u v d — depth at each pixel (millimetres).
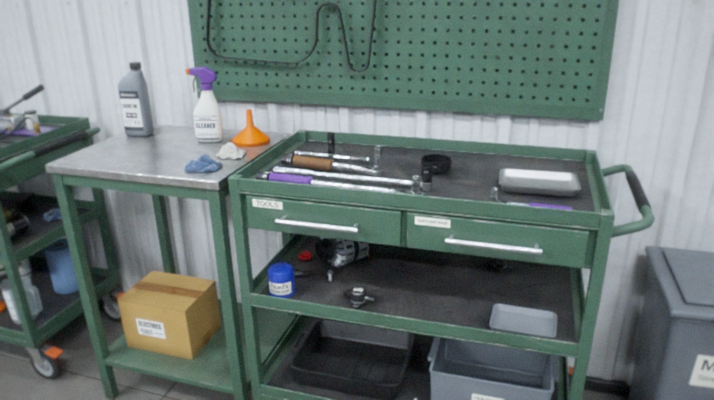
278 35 1847
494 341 1433
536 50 1629
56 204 2394
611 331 1924
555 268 1786
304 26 1810
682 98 1594
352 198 1403
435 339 1756
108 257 2376
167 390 2060
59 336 2375
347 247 1777
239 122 2060
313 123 1973
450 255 1883
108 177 1613
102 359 1942
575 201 1388
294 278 1760
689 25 1521
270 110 1981
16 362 2210
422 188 1468
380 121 1897
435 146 1802
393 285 1711
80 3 2066
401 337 1936
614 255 1825
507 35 1637
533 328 1484
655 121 1633
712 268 1555
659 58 1575
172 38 2014
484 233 1331
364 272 1788
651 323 1626
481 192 1455
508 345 1429
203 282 2039
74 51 2162
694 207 1694
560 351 1387
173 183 1550
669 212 1703
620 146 1689
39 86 2003
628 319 1892
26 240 2062
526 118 1750
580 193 1437
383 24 1733
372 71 1799
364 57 1789
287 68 1881
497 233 1322
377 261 1853
